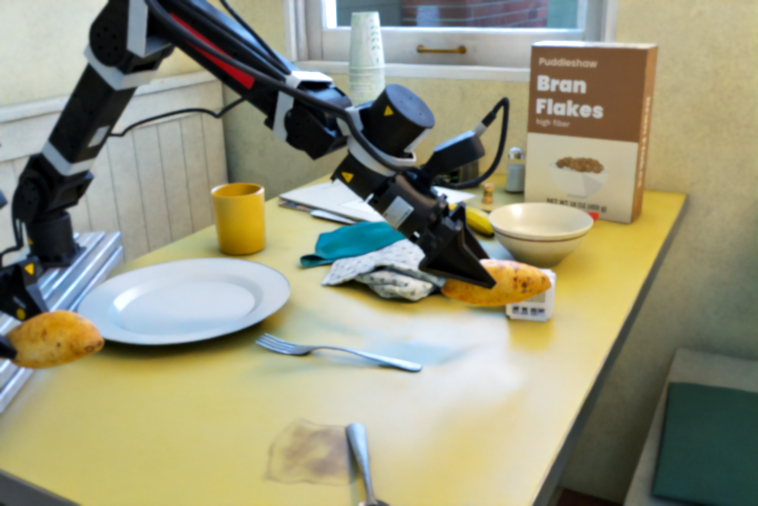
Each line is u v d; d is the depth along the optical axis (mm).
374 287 993
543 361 813
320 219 1312
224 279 1036
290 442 683
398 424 706
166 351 857
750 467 1058
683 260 1456
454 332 885
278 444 680
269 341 875
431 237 698
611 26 1380
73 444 687
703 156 1376
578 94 1226
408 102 731
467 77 1547
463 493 609
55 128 919
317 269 1087
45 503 631
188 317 929
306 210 1353
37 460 665
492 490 612
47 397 767
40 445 687
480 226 1204
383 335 882
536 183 1317
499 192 1446
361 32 1497
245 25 780
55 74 1474
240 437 692
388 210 760
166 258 1146
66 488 627
